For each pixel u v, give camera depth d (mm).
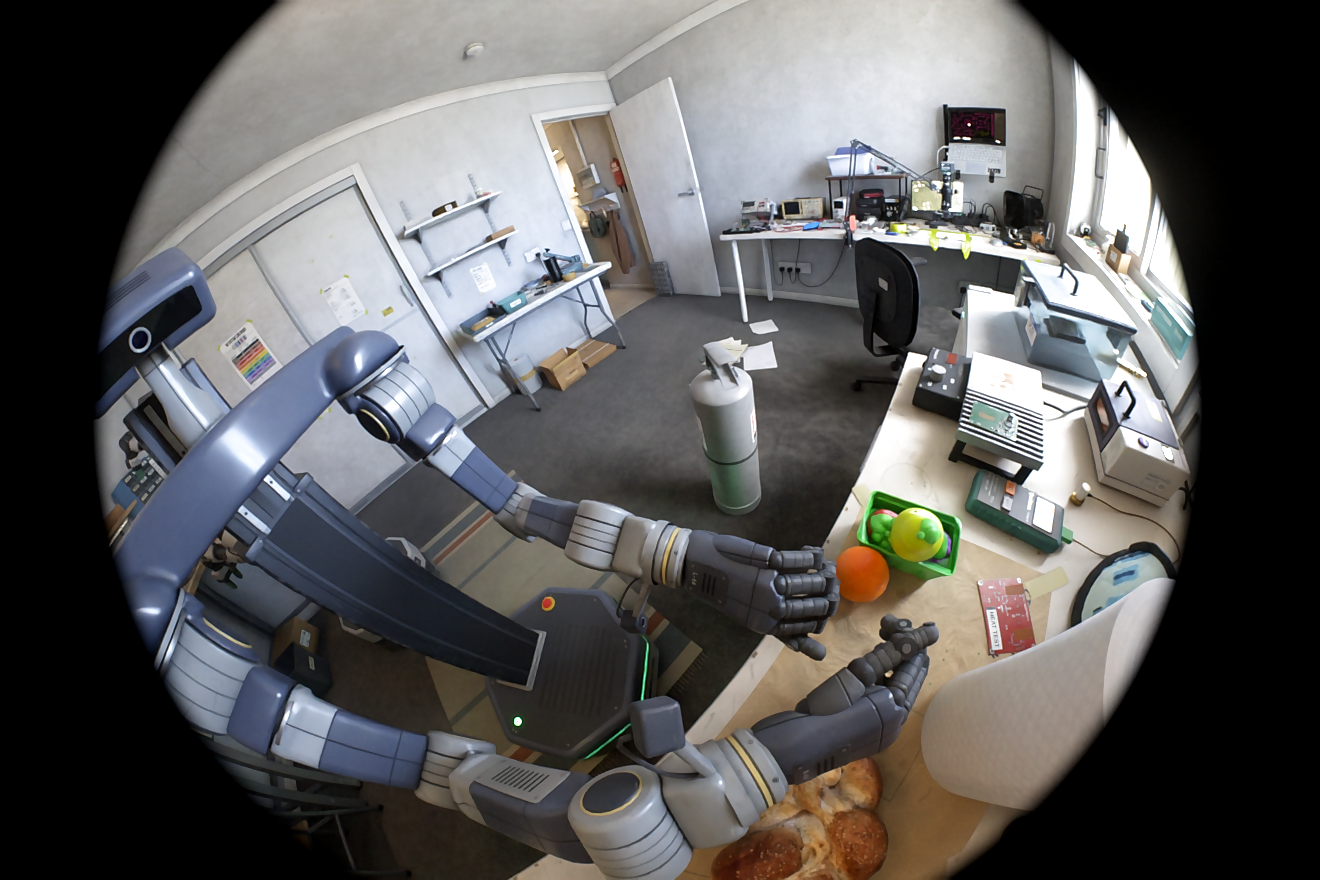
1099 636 51
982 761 82
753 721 230
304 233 1329
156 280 92
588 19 1237
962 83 814
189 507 135
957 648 204
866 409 1447
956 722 126
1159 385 204
